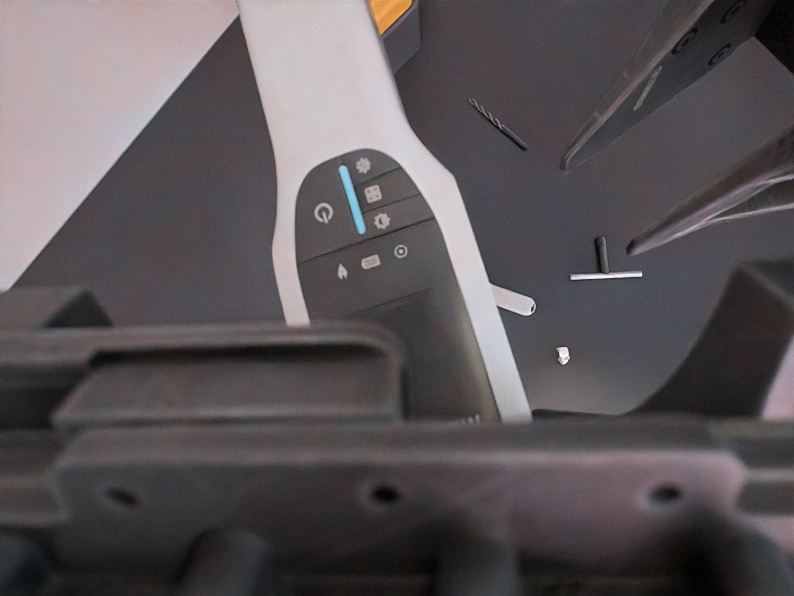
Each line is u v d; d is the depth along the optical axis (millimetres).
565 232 513
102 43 510
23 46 450
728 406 59
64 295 58
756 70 547
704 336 63
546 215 520
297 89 155
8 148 482
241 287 529
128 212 569
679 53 145
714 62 167
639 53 143
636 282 491
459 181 541
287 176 154
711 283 484
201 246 547
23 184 511
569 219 517
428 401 141
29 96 475
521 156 543
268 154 574
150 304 533
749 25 158
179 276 539
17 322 54
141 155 590
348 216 150
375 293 146
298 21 158
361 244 149
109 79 535
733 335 57
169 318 526
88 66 509
